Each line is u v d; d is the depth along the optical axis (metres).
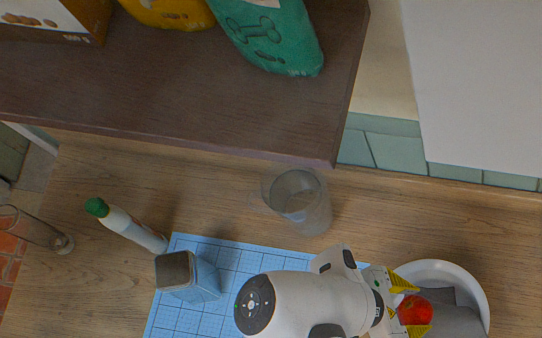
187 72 0.624
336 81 0.613
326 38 0.624
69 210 1.160
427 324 0.896
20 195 2.128
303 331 0.594
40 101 0.626
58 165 1.180
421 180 1.060
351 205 1.133
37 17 0.596
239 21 0.543
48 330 1.112
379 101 0.855
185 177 1.162
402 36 0.699
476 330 0.981
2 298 2.052
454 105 0.564
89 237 1.146
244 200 1.146
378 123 0.906
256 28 0.543
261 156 0.614
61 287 1.128
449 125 0.603
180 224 1.142
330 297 0.629
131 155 1.177
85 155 1.182
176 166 1.167
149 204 1.154
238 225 1.136
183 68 0.625
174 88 0.621
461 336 0.983
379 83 0.808
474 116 0.577
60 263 1.138
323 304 0.617
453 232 1.112
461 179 1.056
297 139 0.602
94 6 0.615
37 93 0.628
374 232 1.119
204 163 1.159
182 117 0.614
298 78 0.616
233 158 1.106
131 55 0.632
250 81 0.618
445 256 1.103
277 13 0.518
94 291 1.123
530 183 1.021
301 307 0.588
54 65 0.634
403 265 1.021
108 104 0.621
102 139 1.132
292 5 0.510
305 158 0.599
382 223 1.122
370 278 0.770
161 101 0.619
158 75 0.625
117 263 1.132
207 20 0.619
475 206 1.120
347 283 0.674
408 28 0.464
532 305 1.076
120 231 1.001
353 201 1.134
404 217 1.122
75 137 1.147
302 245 1.121
